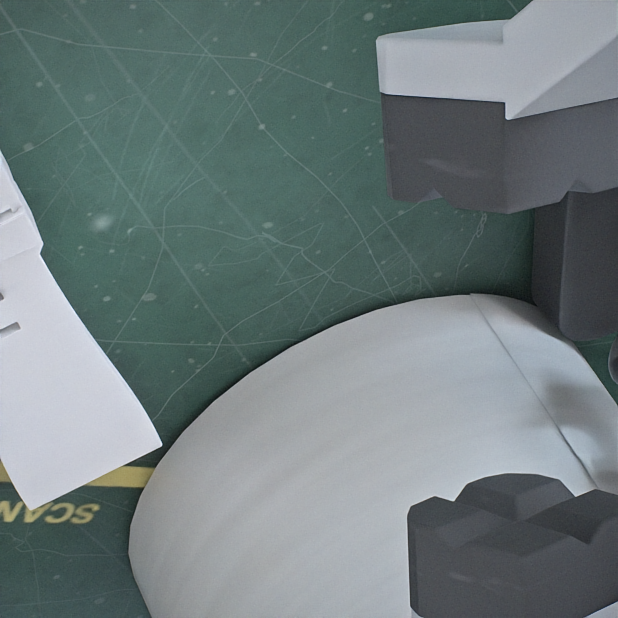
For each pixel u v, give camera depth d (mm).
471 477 272
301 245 276
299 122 256
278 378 289
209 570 286
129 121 242
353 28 247
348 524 271
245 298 280
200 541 288
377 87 257
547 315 307
